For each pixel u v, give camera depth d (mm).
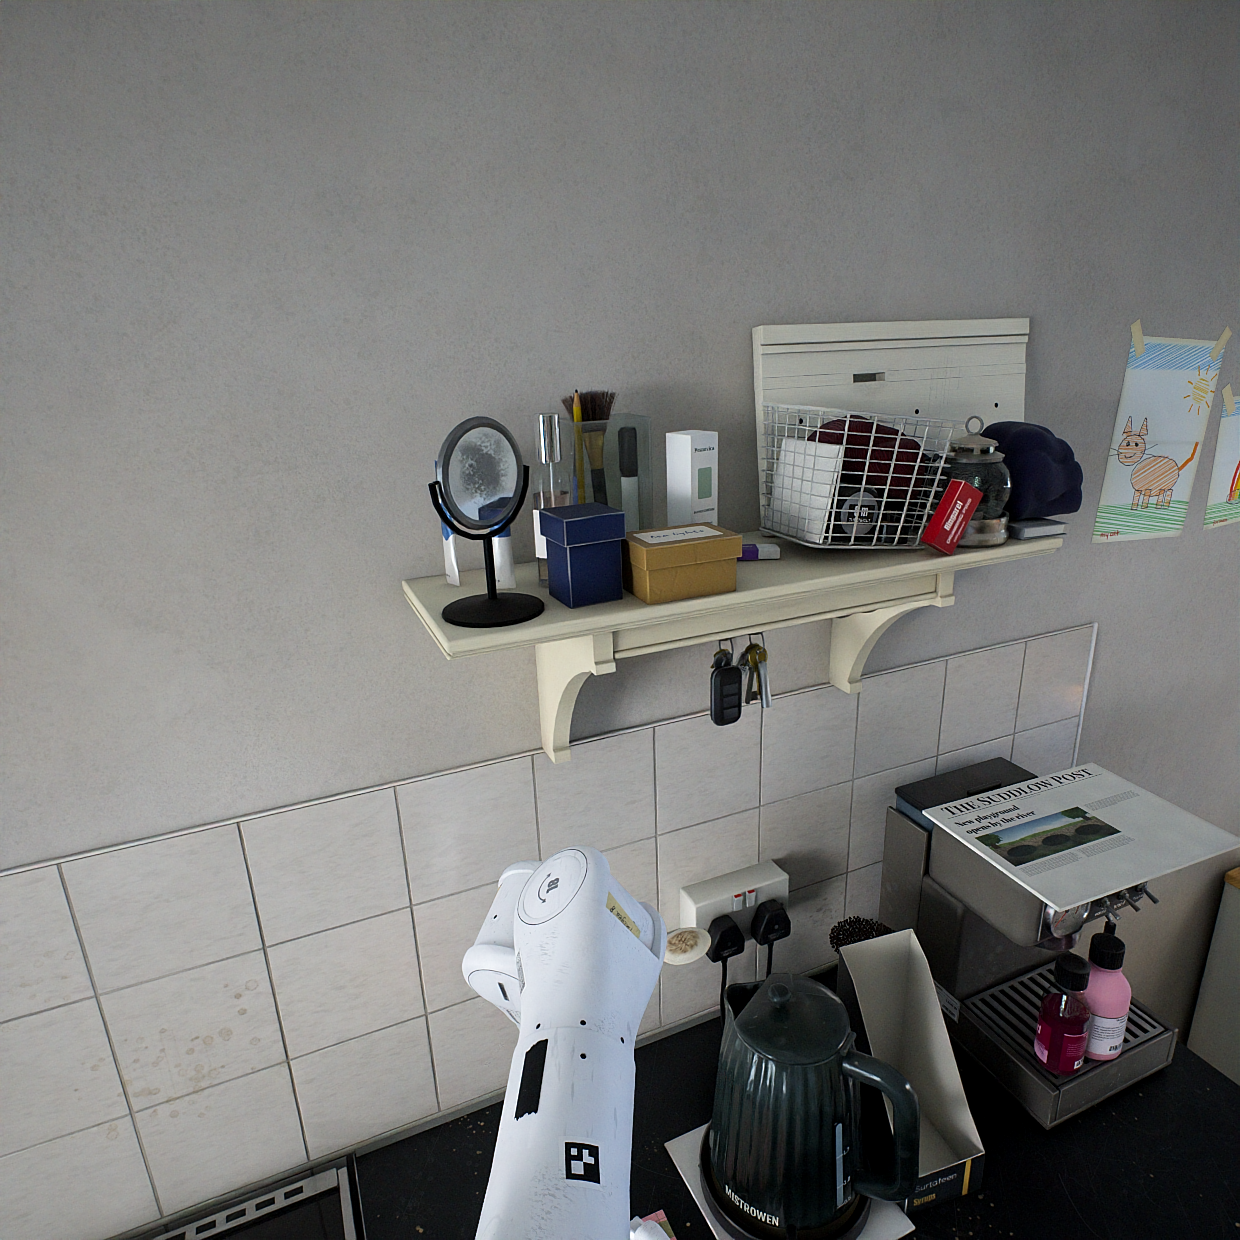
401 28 702
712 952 1058
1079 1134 990
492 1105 1054
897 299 981
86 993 815
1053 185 1027
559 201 793
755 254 891
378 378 772
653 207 832
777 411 844
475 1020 1017
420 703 879
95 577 724
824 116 879
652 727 1002
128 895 805
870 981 1003
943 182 961
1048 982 1177
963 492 833
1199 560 1364
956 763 1247
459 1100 1042
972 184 978
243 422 737
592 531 707
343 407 767
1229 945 1679
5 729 729
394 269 752
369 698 855
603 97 783
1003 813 1046
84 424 689
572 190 795
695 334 889
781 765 1104
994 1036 1050
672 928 1107
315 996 918
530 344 820
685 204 844
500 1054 1048
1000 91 958
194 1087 890
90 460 698
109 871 791
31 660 722
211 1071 892
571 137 782
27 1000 794
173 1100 885
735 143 848
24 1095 818
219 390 722
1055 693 1296
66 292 660
